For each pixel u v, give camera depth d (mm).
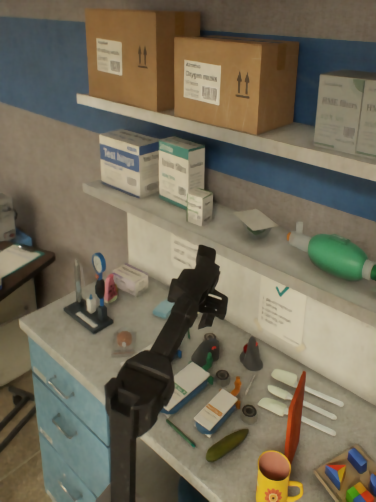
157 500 1934
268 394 1542
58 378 1787
